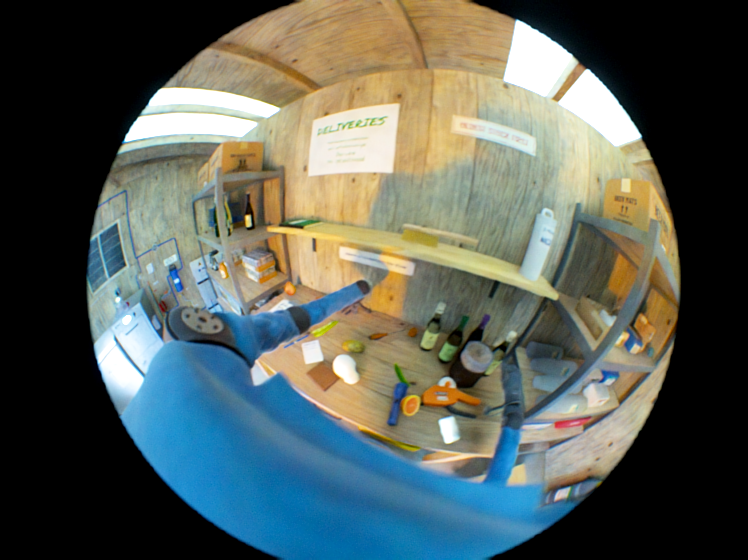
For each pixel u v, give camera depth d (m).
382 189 0.673
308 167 0.738
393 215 0.711
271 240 1.113
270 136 0.704
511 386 0.370
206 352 0.082
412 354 0.725
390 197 0.678
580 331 0.277
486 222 0.571
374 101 0.465
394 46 0.193
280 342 0.300
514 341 0.727
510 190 0.471
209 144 0.696
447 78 0.302
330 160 0.680
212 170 0.539
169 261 0.868
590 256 0.373
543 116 0.220
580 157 0.217
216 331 0.125
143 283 0.504
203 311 0.134
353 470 0.054
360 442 0.088
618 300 0.296
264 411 0.085
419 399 0.529
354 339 0.775
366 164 0.638
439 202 0.613
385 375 0.619
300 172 0.768
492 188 0.500
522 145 0.352
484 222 0.575
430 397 0.507
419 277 0.797
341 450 0.077
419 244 0.621
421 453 0.807
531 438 0.442
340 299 0.552
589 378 0.327
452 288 0.755
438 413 0.474
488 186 0.504
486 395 0.521
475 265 0.494
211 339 0.097
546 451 0.465
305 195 0.827
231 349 0.122
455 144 0.473
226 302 1.270
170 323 0.073
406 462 0.075
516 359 0.641
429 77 0.324
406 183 0.625
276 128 0.662
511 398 0.332
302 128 0.627
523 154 0.372
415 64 0.282
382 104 0.466
